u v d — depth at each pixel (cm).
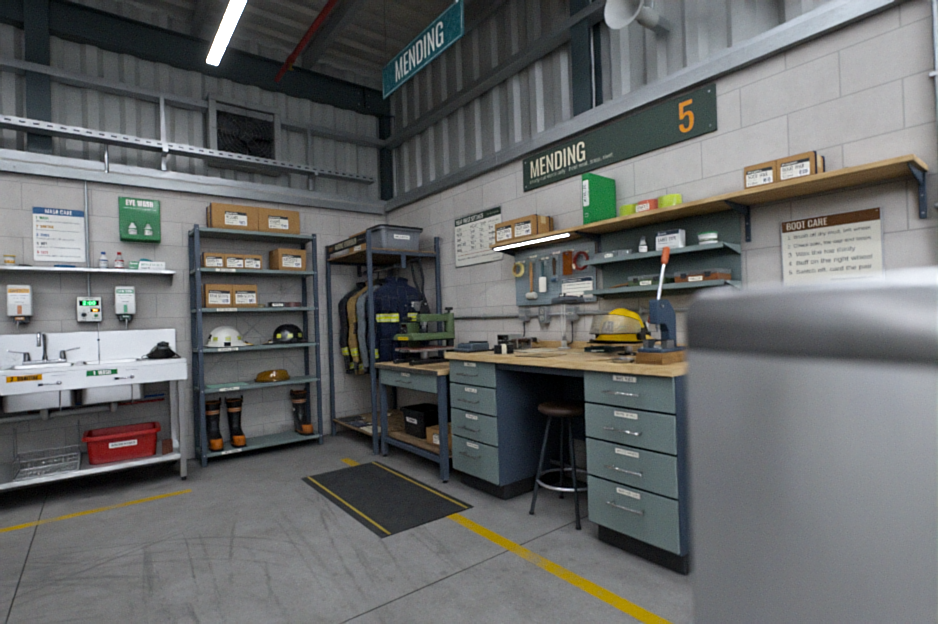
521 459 302.2
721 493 39.1
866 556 28.6
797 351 32.4
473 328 413.2
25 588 210.6
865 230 200.4
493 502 292.1
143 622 183.7
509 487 296.8
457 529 256.4
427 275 468.5
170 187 401.6
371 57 499.5
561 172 329.2
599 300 308.7
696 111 254.5
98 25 385.9
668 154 269.0
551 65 358.5
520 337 346.9
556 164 332.5
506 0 388.8
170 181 401.7
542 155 342.7
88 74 384.8
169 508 299.3
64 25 372.8
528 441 306.3
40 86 358.4
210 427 404.1
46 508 305.6
